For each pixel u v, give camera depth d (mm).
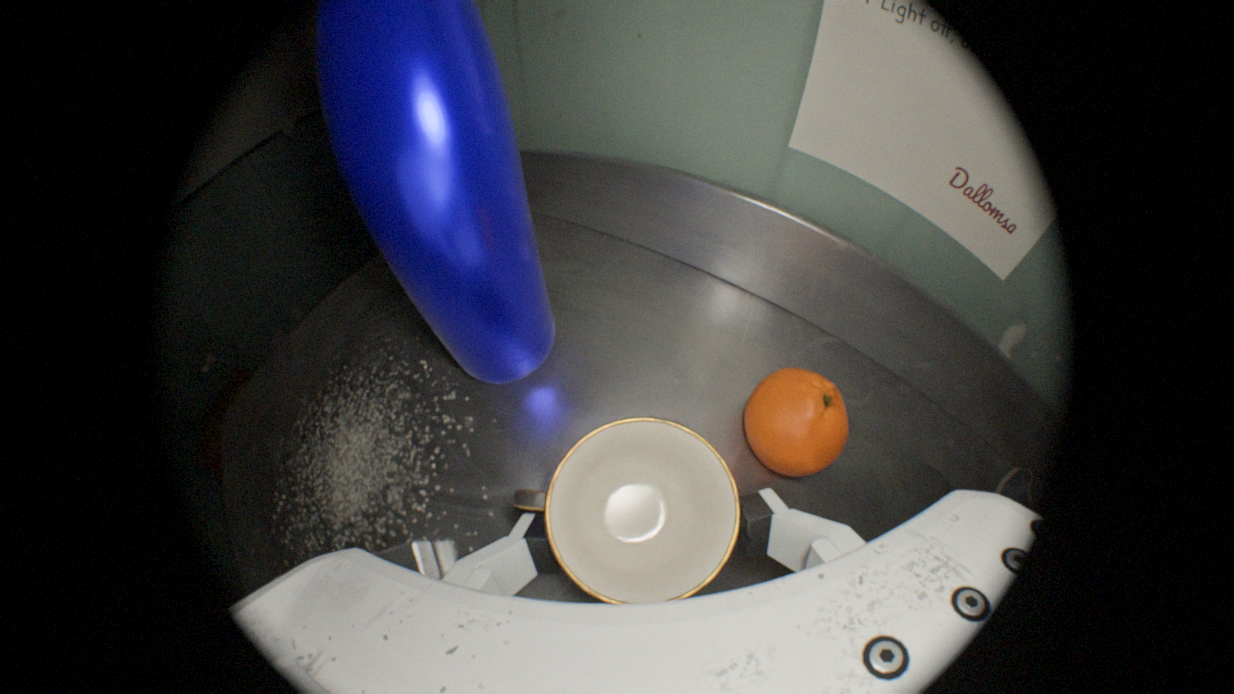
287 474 106
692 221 200
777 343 182
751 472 129
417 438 139
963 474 97
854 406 148
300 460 116
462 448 138
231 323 472
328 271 864
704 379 165
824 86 93
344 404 148
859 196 128
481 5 133
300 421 134
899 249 128
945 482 99
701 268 228
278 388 149
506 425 147
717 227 191
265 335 646
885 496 107
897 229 121
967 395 110
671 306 203
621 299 207
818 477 123
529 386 163
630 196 215
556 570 73
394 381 162
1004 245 59
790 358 174
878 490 110
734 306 204
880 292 136
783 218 154
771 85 114
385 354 176
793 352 177
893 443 127
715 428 146
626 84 165
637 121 188
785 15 71
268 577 56
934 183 82
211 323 380
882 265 125
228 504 71
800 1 59
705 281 222
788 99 114
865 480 116
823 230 141
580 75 174
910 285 116
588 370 170
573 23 134
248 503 81
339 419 140
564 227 275
